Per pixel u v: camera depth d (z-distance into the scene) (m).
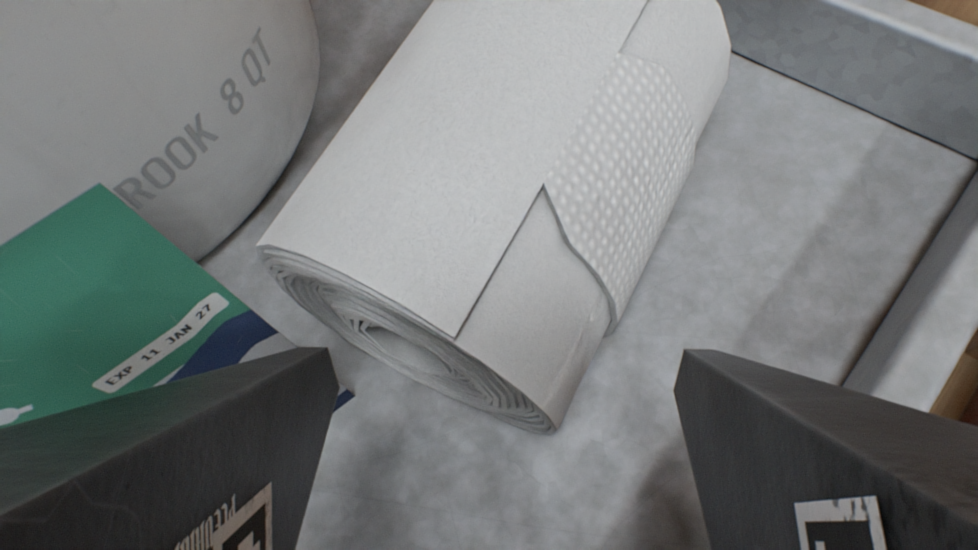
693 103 0.158
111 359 0.112
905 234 0.189
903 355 0.141
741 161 0.207
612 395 0.181
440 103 0.133
